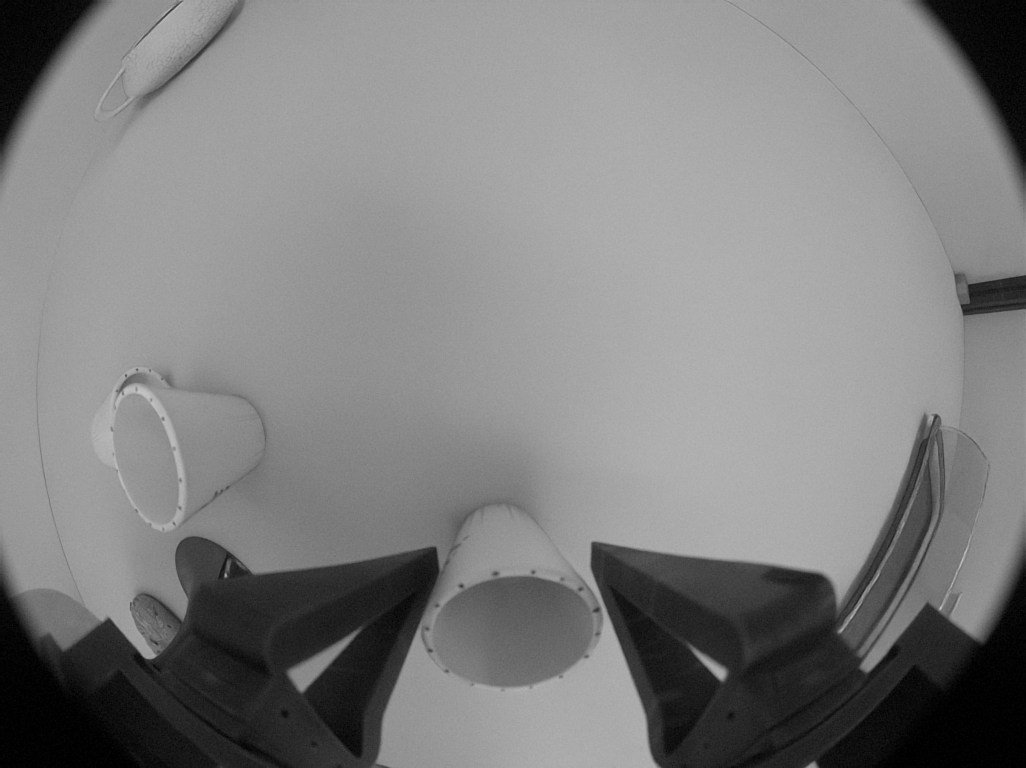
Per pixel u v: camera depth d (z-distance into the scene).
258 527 0.127
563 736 0.138
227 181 0.127
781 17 0.132
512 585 0.126
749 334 0.146
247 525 0.127
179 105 0.120
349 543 0.131
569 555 0.138
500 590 0.123
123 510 0.116
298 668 0.126
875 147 0.170
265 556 0.127
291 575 0.057
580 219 0.140
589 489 0.139
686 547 0.143
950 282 0.192
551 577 0.077
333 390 0.132
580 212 0.140
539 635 0.096
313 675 0.127
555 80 0.140
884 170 0.169
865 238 0.159
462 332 0.136
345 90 0.132
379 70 0.133
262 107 0.128
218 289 0.127
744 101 0.150
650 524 0.141
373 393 0.133
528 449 0.137
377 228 0.133
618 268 0.141
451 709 0.133
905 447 0.164
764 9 0.137
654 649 0.062
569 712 0.138
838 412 0.152
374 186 0.133
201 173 0.125
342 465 0.131
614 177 0.141
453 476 0.135
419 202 0.135
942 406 0.178
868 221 0.160
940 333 0.178
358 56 0.132
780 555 0.149
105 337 0.117
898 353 0.162
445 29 0.136
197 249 0.125
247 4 0.121
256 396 0.128
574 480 0.139
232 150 0.127
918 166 0.143
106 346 0.117
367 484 0.132
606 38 0.143
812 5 0.078
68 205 0.096
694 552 0.143
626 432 0.141
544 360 0.138
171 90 0.118
